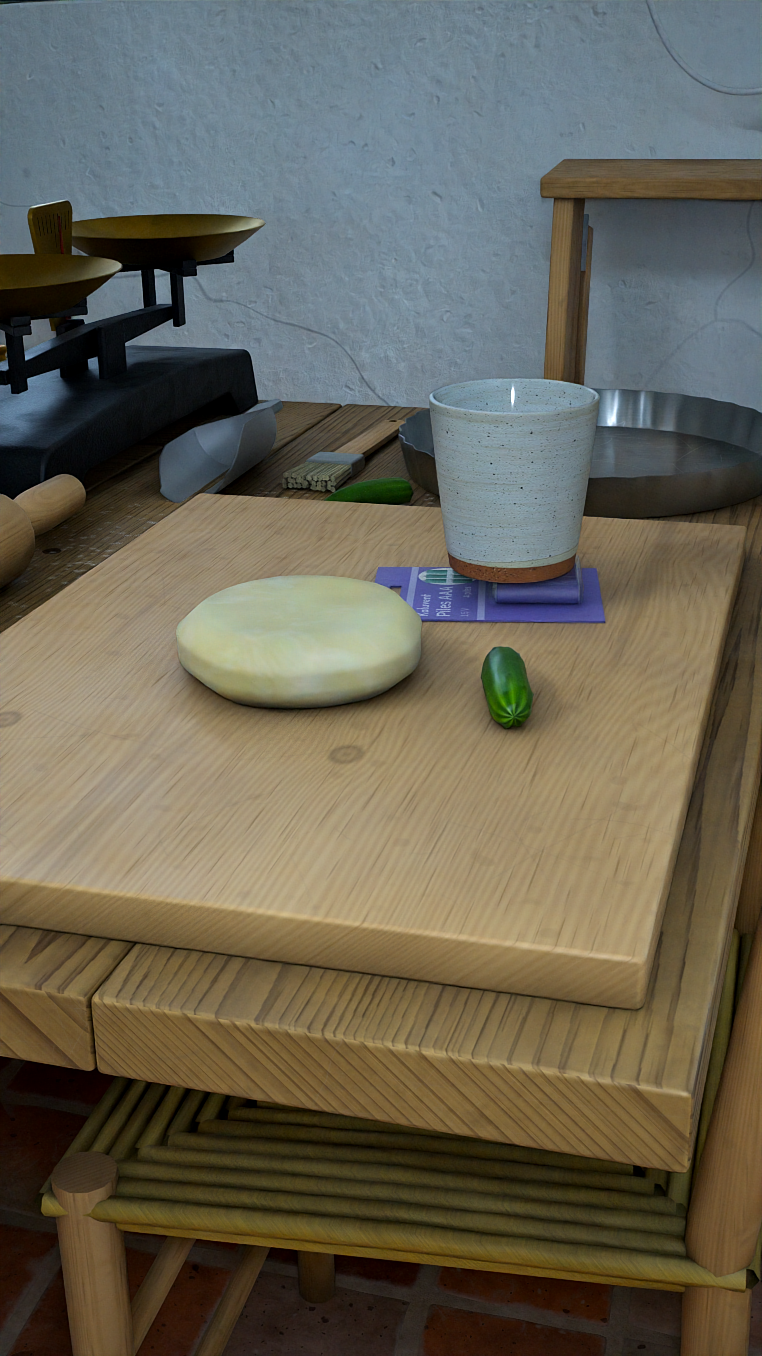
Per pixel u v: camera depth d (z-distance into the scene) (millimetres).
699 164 1576
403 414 1343
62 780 645
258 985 540
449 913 543
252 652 697
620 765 650
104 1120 982
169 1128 963
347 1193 909
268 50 1700
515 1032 513
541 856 580
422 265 1737
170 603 844
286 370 1824
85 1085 1751
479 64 1645
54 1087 1748
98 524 1054
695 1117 499
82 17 1742
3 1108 1717
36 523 963
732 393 1694
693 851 623
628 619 810
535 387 848
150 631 805
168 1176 927
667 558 903
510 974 529
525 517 798
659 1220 883
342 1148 940
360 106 1693
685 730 681
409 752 665
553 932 531
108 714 707
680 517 1049
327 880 566
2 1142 1663
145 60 1740
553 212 1560
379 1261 1492
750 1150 819
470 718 697
